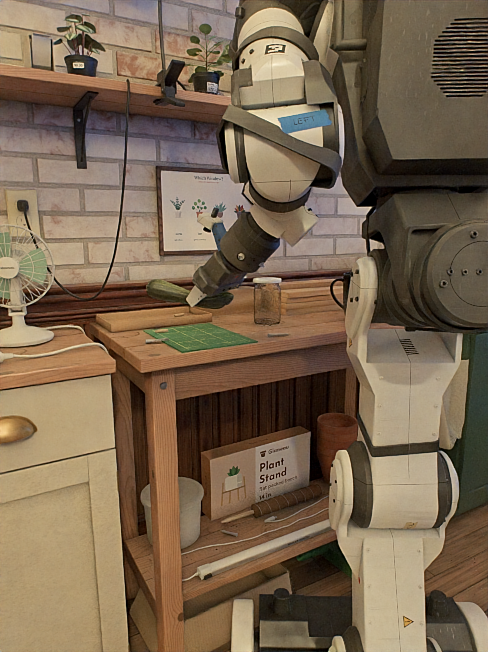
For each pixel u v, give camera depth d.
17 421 0.837
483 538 1.676
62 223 1.236
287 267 1.606
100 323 1.224
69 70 1.105
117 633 1.026
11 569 0.897
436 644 0.852
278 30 0.555
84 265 1.286
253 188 0.602
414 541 0.824
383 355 0.752
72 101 1.140
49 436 0.879
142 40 1.251
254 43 0.567
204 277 0.877
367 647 0.810
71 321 1.275
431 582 1.469
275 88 0.529
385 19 0.527
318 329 1.167
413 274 0.553
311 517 1.463
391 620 0.813
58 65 1.168
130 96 1.101
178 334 1.106
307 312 1.396
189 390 1.016
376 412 0.750
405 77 0.544
